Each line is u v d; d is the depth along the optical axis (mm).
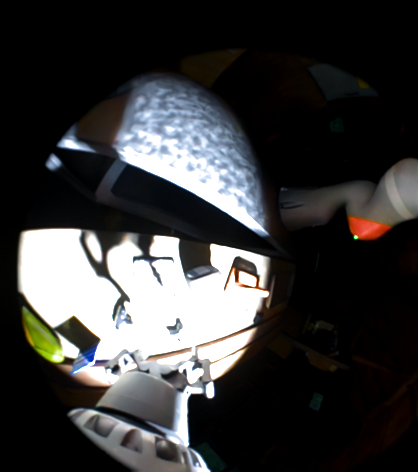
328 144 1803
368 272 2111
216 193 219
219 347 317
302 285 4004
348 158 1907
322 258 5274
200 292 184
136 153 67
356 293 3590
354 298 3670
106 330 96
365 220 190
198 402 1418
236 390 2218
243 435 817
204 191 214
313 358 1242
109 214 370
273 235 416
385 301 1566
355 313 3185
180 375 79
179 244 195
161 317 192
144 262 151
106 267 98
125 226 503
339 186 231
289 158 1735
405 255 938
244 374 2632
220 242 1026
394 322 1001
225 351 344
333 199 265
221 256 274
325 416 998
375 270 2364
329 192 262
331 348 1221
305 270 3848
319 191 289
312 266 4693
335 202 268
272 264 450
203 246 234
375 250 2426
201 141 136
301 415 1253
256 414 1448
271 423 1150
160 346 192
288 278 603
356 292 3612
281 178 375
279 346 1732
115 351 104
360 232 239
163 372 68
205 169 178
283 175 381
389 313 1277
